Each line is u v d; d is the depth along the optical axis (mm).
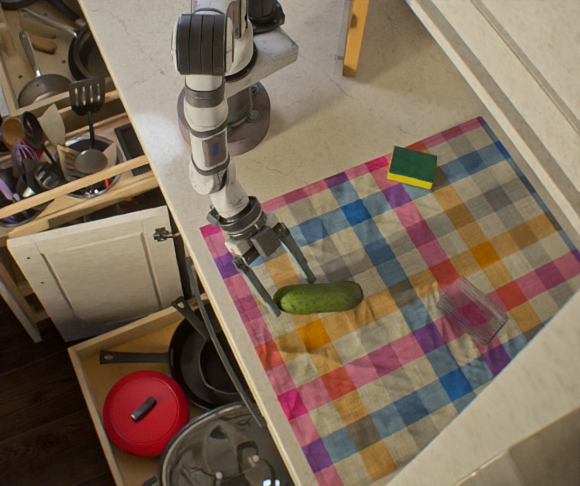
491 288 1221
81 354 1846
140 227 1572
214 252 1263
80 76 1973
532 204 1306
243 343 1177
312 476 1063
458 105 1427
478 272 1237
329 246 1268
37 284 1671
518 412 411
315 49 1505
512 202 1309
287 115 1417
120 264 1690
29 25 2106
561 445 324
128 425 1717
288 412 1115
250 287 1170
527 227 1281
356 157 1365
